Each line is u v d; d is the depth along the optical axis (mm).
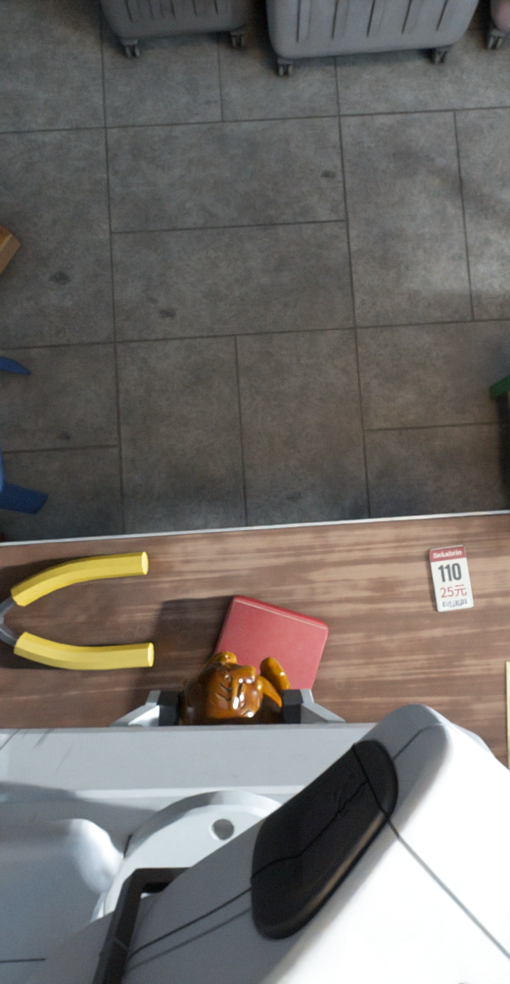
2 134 1240
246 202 1237
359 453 1201
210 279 1224
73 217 1229
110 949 78
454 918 72
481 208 1244
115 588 464
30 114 1244
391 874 71
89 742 181
